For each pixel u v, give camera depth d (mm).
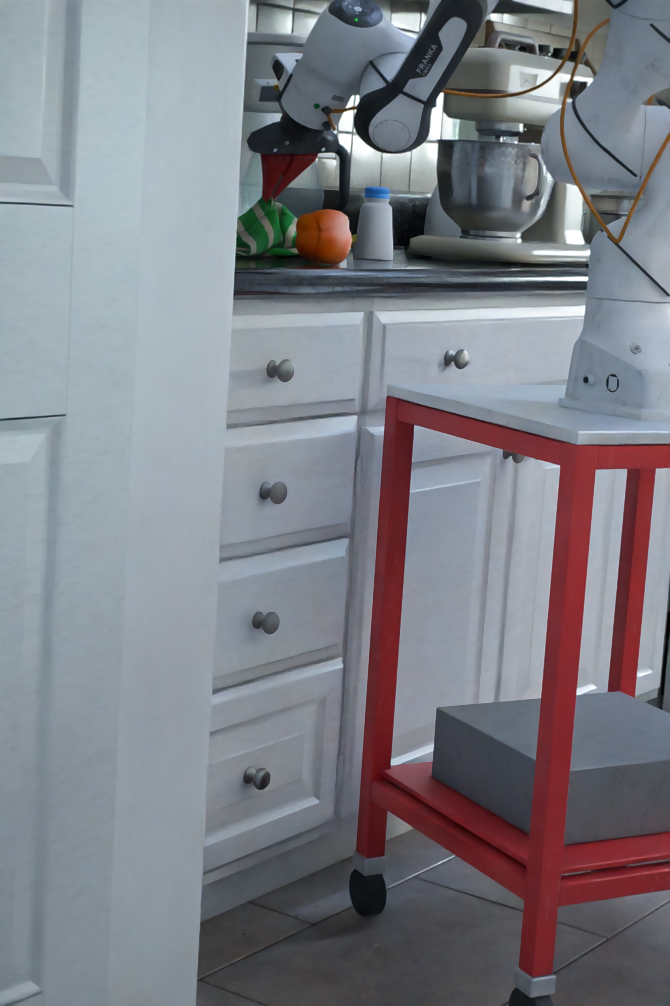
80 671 1749
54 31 1613
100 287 1693
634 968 2523
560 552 2177
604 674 3298
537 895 2236
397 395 2507
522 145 2948
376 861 2621
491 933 2612
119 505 1755
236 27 1990
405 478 2537
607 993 2437
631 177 2355
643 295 2364
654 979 2491
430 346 2672
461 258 2982
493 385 2604
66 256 1656
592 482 2163
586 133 2335
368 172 3565
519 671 3049
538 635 3074
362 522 2610
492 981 2452
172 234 1955
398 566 2557
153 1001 2123
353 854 2644
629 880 2299
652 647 3455
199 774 2131
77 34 1628
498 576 2934
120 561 1767
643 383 2313
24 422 1650
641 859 2320
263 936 2551
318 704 2584
